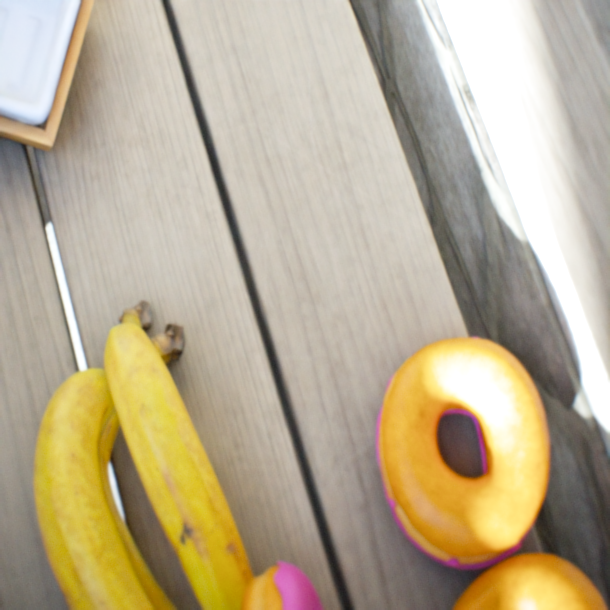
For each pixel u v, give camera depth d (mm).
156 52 725
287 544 621
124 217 687
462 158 760
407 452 600
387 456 606
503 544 589
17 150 702
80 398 589
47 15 707
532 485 593
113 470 637
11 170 697
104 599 543
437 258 678
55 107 671
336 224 685
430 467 598
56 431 577
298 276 674
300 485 632
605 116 448
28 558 618
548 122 504
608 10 448
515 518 588
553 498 740
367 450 639
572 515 712
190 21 733
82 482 565
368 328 663
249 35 729
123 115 710
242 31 730
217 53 725
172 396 568
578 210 495
